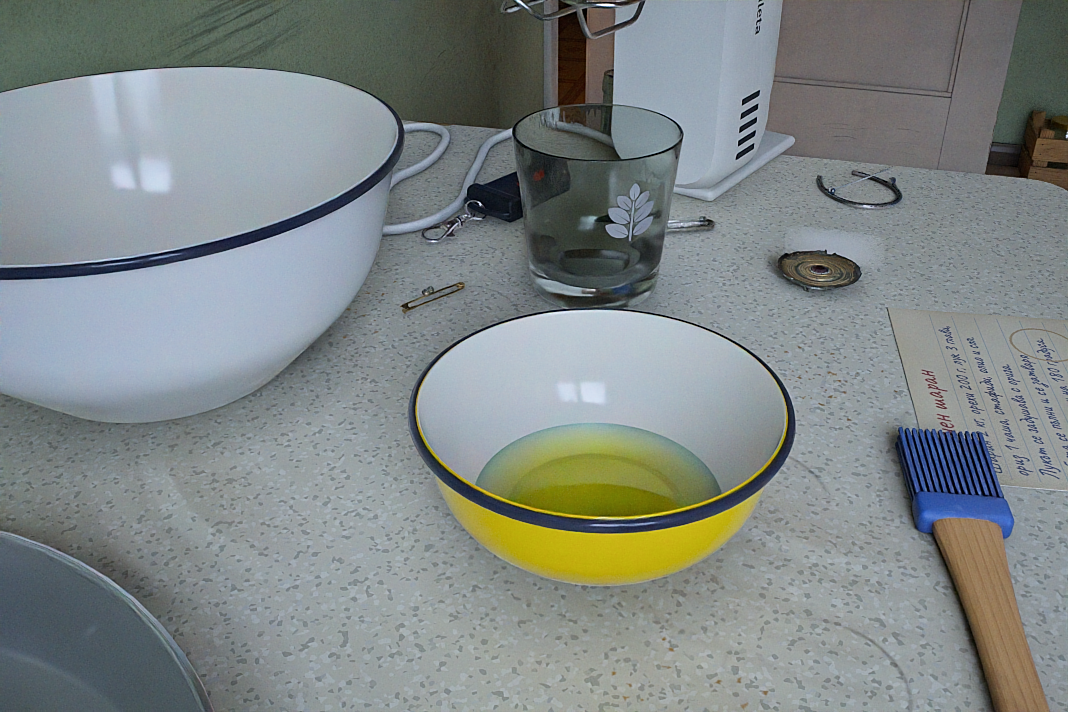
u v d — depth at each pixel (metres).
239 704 0.338
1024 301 0.568
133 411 0.445
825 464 0.445
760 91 0.678
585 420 0.446
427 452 0.354
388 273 0.600
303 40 1.018
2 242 0.538
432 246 0.630
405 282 0.590
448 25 1.391
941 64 2.552
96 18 0.728
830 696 0.340
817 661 0.352
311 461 0.449
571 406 0.447
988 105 2.552
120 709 0.331
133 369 0.405
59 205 0.563
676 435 0.435
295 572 0.391
